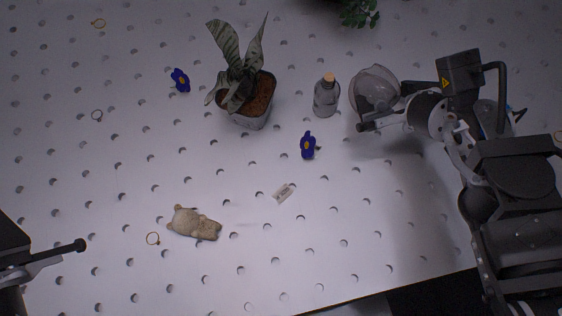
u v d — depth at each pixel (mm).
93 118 684
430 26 732
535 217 374
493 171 394
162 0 765
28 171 662
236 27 742
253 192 641
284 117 681
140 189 647
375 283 592
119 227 628
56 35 746
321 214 627
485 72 699
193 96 698
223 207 634
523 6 741
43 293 599
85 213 637
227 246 615
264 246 613
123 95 702
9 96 707
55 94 706
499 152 402
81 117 704
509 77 695
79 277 606
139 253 615
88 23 753
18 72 722
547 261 356
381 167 649
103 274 606
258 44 566
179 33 741
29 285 604
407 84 637
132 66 721
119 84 710
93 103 699
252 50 573
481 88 690
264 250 611
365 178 644
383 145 661
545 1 743
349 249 609
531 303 350
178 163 660
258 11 752
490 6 743
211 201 638
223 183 647
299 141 667
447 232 613
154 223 629
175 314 585
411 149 657
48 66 725
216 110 689
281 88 699
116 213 635
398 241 611
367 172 647
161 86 706
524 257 359
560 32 727
